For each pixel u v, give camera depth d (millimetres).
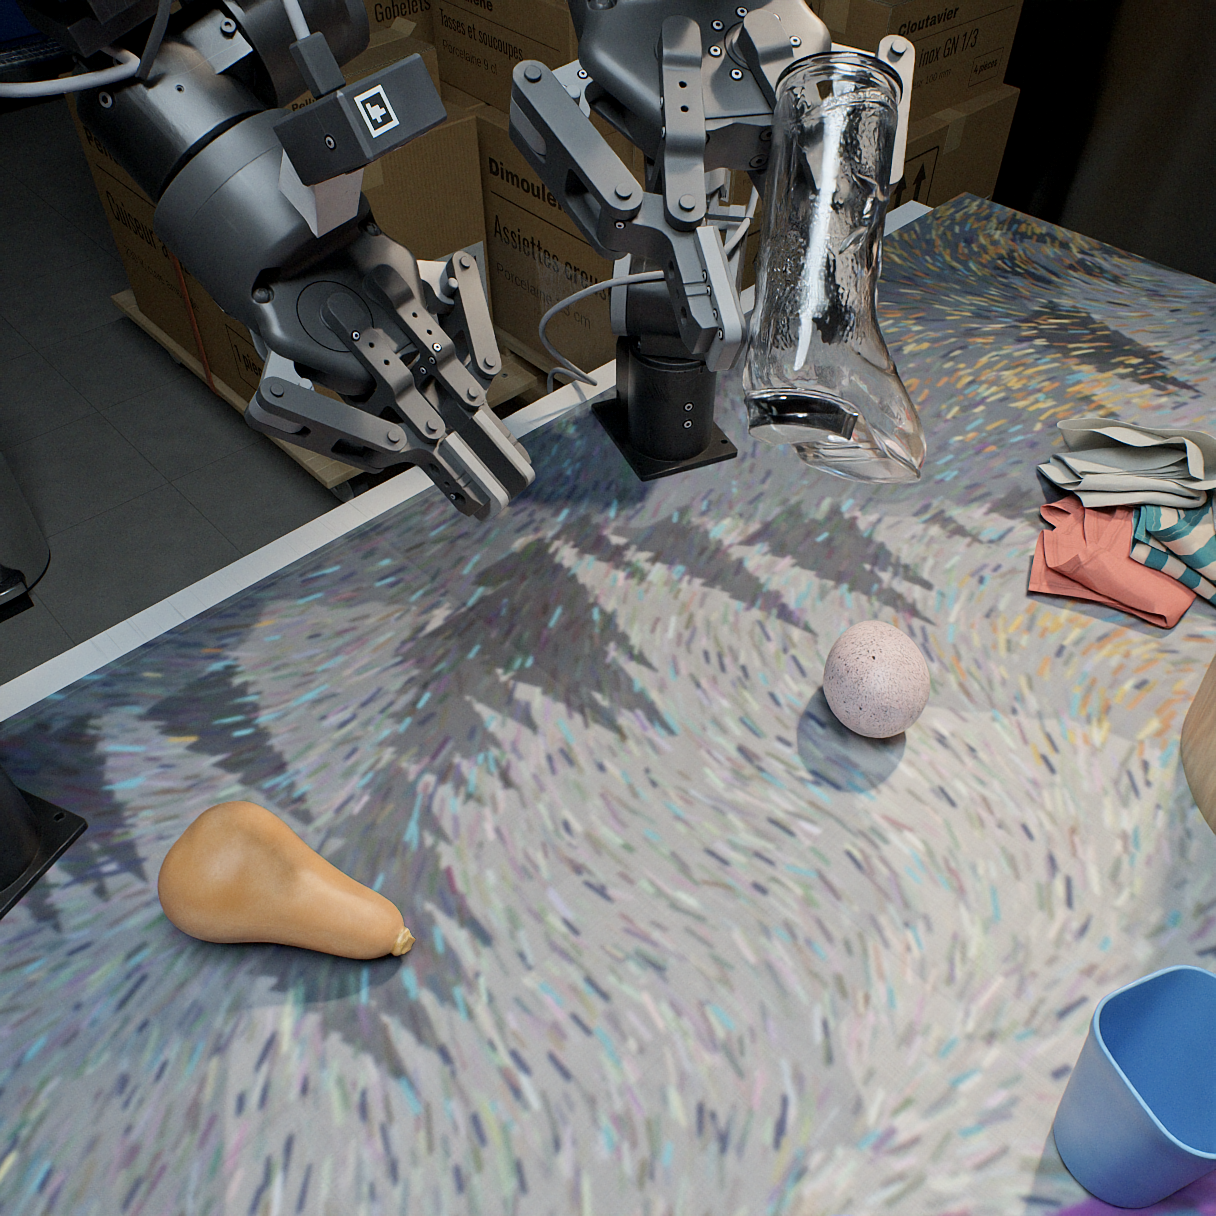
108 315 2416
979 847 581
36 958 536
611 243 332
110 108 412
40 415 2152
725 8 347
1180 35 1852
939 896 561
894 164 336
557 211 1800
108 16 378
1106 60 1958
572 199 338
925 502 781
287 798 602
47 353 2307
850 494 788
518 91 326
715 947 540
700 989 525
